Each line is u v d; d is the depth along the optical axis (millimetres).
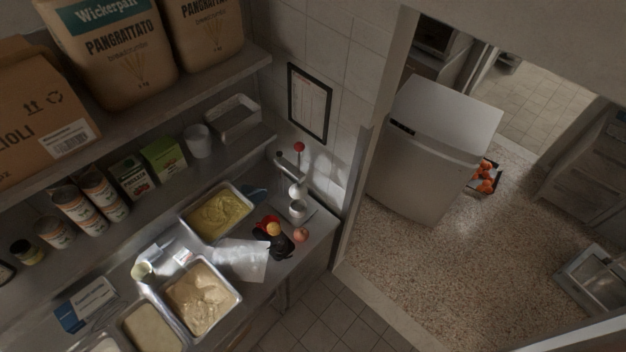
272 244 1746
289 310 2412
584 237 2942
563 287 2645
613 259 2654
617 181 2465
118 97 942
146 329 1418
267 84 1641
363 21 1041
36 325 1451
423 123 2272
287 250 1732
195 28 1000
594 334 1218
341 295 2501
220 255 1694
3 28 844
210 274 1607
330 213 1885
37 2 730
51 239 1081
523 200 3139
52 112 776
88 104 986
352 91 1259
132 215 1228
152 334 1408
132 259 1653
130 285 1578
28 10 860
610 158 2425
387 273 2626
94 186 1045
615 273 2678
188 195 1296
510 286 2630
